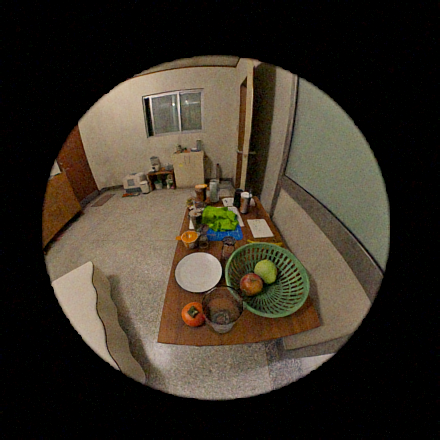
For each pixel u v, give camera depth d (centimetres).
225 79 178.4
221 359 70.8
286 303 39.1
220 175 313.3
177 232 175.9
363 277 26.7
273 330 32.8
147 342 76.7
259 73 85.3
